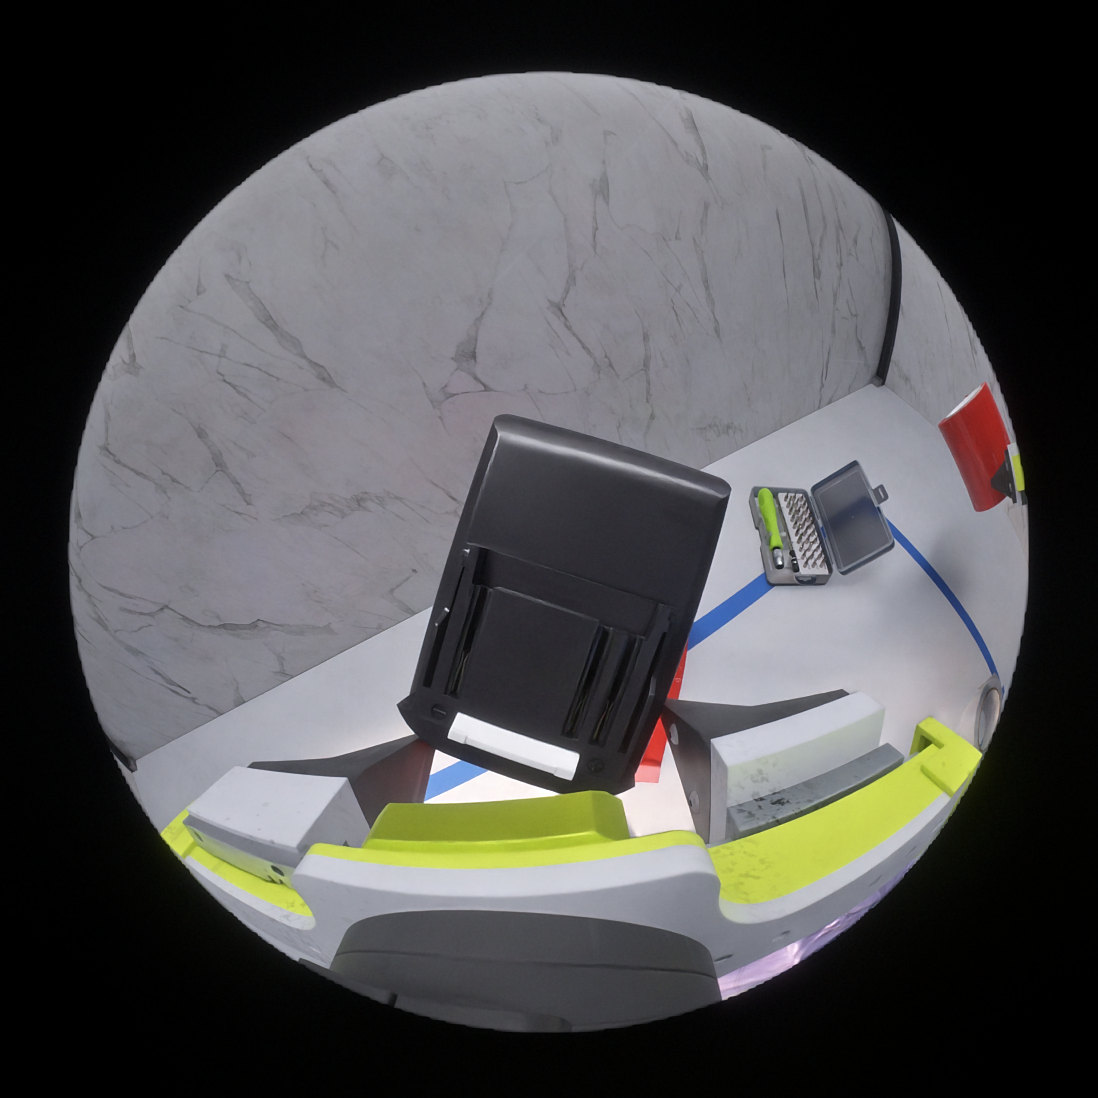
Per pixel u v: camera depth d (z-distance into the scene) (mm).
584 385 369
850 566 392
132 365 147
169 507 233
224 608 316
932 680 326
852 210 327
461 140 174
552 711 117
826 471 524
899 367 602
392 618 441
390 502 350
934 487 489
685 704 123
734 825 65
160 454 206
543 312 302
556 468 138
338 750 366
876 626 381
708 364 424
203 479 241
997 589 360
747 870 52
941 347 463
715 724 92
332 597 380
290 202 153
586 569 136
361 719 386
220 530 274
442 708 120
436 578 436
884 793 55
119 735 285
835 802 60
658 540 134
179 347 172
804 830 57
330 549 346
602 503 136
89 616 204
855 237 371
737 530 479
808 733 71
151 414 184
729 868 54
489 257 252
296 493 296
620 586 134
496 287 271
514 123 175
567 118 182
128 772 287
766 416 544
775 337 445
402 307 249
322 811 69
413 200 197
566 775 111
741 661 386
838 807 58
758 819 64
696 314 370
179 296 146
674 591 133
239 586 314
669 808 314
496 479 139
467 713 119
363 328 245
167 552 251
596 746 115
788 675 370
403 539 382
